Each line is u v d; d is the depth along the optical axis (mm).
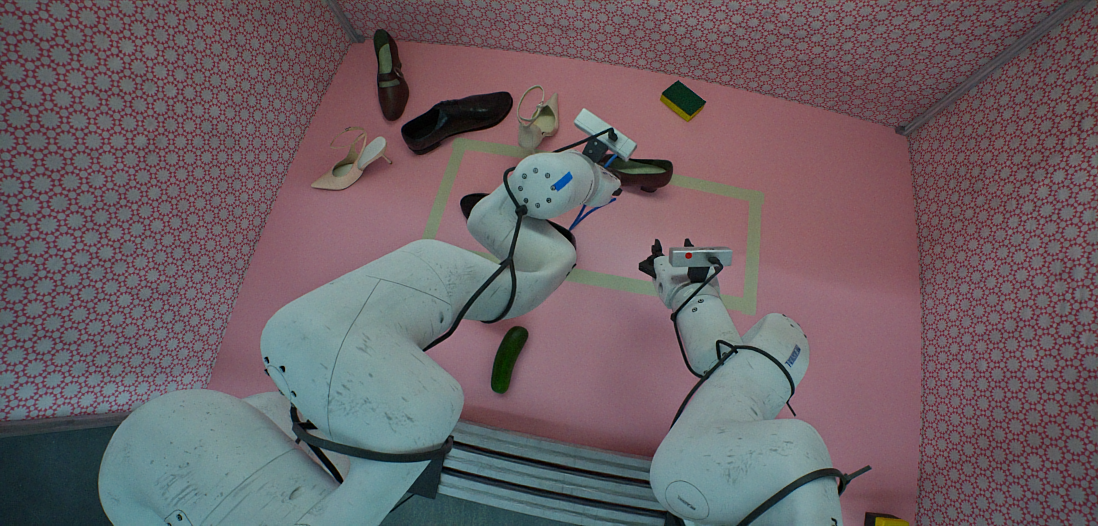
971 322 687
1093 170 494
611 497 692
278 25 767
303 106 910
